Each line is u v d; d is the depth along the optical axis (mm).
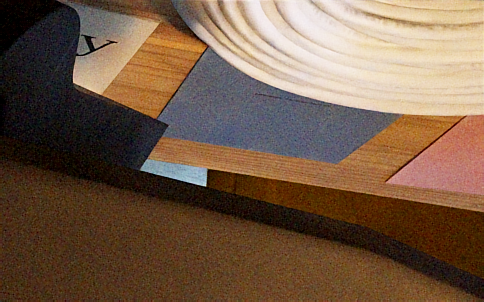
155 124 131
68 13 73
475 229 1043
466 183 583
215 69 457
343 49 320
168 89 486
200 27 318
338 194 1151
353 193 1155
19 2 69
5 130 77
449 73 337
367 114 495
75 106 90
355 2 310
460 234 1051
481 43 319
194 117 515
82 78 477
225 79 467
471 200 616
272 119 510
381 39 324
